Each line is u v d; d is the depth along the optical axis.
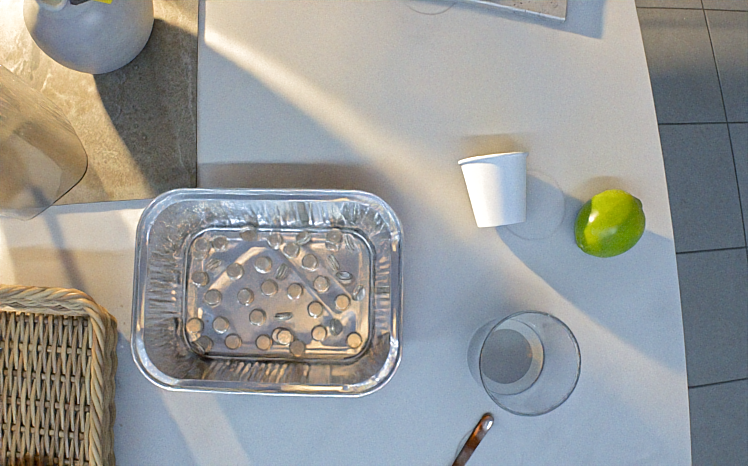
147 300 0.486
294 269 0.549
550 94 0.580
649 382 0.537
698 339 1.274
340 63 0.582
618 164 0.570
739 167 1.339
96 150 0.562
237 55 0.582
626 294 0.550
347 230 0.556
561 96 0.580
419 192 0.563
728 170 1.337
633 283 0.552
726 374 1.261
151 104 0.570
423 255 0.553
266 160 0.566
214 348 0.537
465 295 0.548
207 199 0.496
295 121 0.572
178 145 0.563
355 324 0.542
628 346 0.542
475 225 0.558
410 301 0.547
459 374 0.537
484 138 0.572
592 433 0.529
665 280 0.552
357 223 0.536
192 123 0.567
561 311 0.547
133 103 0.570
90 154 0.561
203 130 0.570
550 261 0.554
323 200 0.497
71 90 0.571
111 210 0.556
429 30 0.589
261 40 0.585
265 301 0.545
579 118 0.576
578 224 0.524
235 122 0.571
